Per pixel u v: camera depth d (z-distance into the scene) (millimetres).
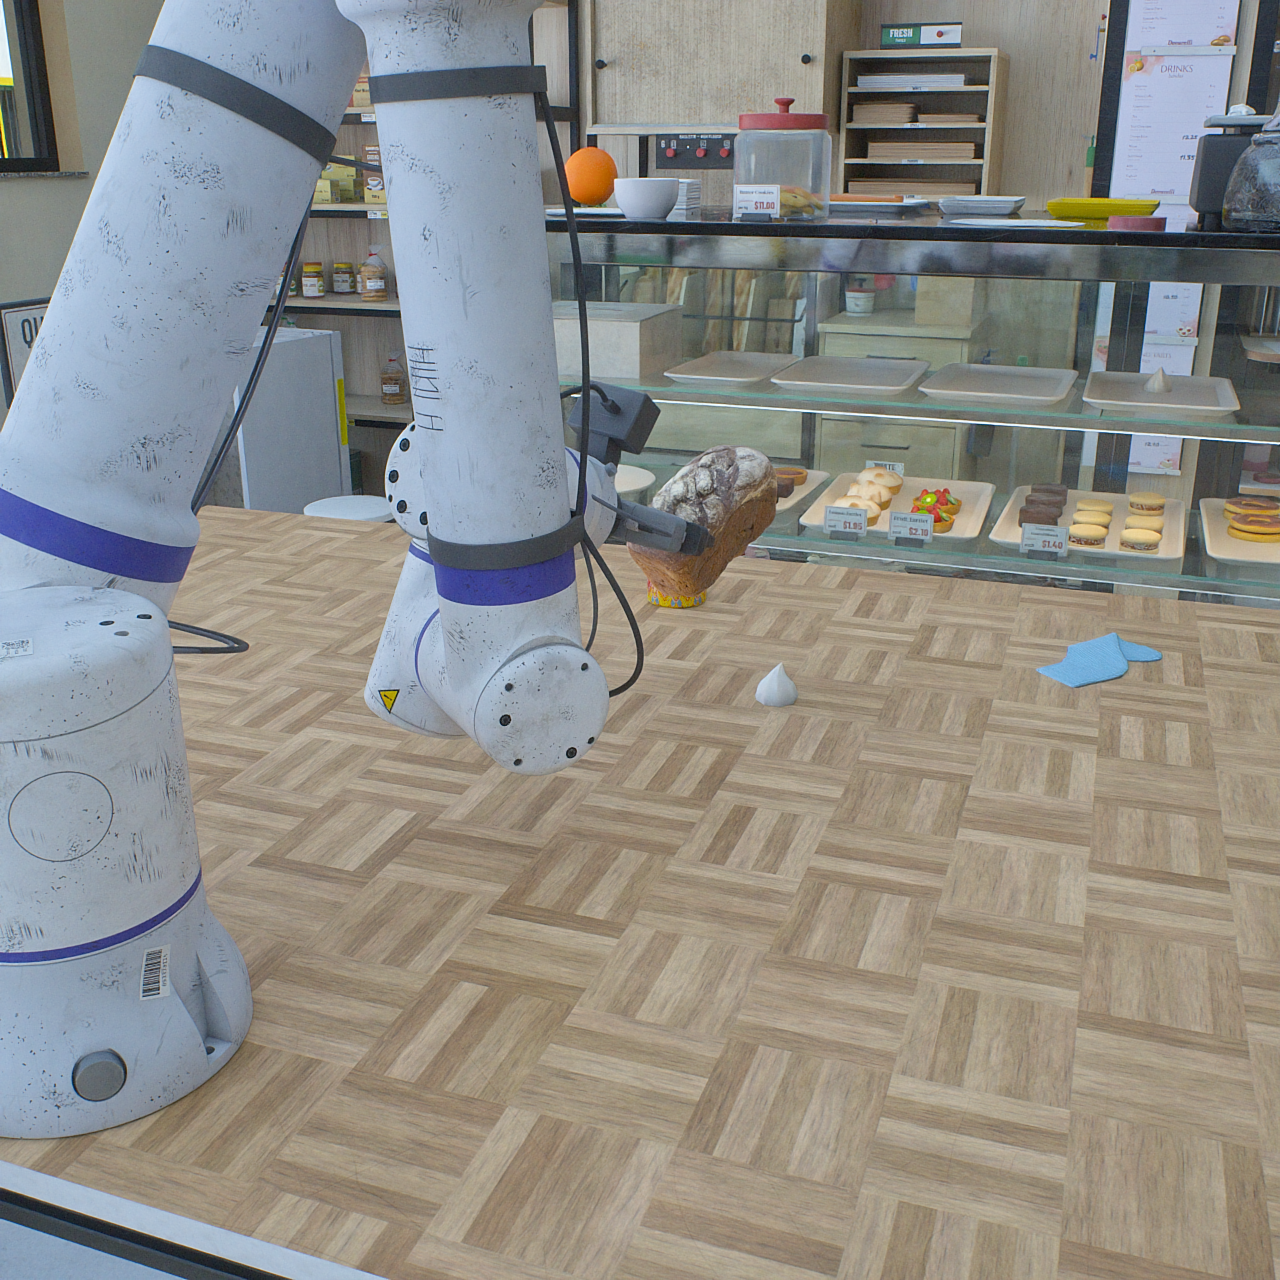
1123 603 1685
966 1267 677
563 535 898
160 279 843
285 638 1563
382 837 1108
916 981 914
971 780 1208
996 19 3792
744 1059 836
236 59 827
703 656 1507
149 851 768
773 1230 702
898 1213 713
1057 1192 726
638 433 1150
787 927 979
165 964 792
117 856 751
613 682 1433
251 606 1674
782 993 902
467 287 813
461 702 930
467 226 800
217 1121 781
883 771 1226
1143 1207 715
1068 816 1142
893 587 1747
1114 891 1025
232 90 828
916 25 3596
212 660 1495
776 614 1644
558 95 4284
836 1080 816
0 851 721
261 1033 860
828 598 1703
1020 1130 773
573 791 1188
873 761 1247
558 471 887
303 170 878
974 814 1146
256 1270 719
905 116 3674
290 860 1072
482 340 825
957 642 1550
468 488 862
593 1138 768
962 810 1153
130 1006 776
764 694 1372
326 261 4778
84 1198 733
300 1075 820
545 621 905
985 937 966
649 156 4261
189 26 828
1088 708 1365
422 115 778
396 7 748
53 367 853
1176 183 3236
